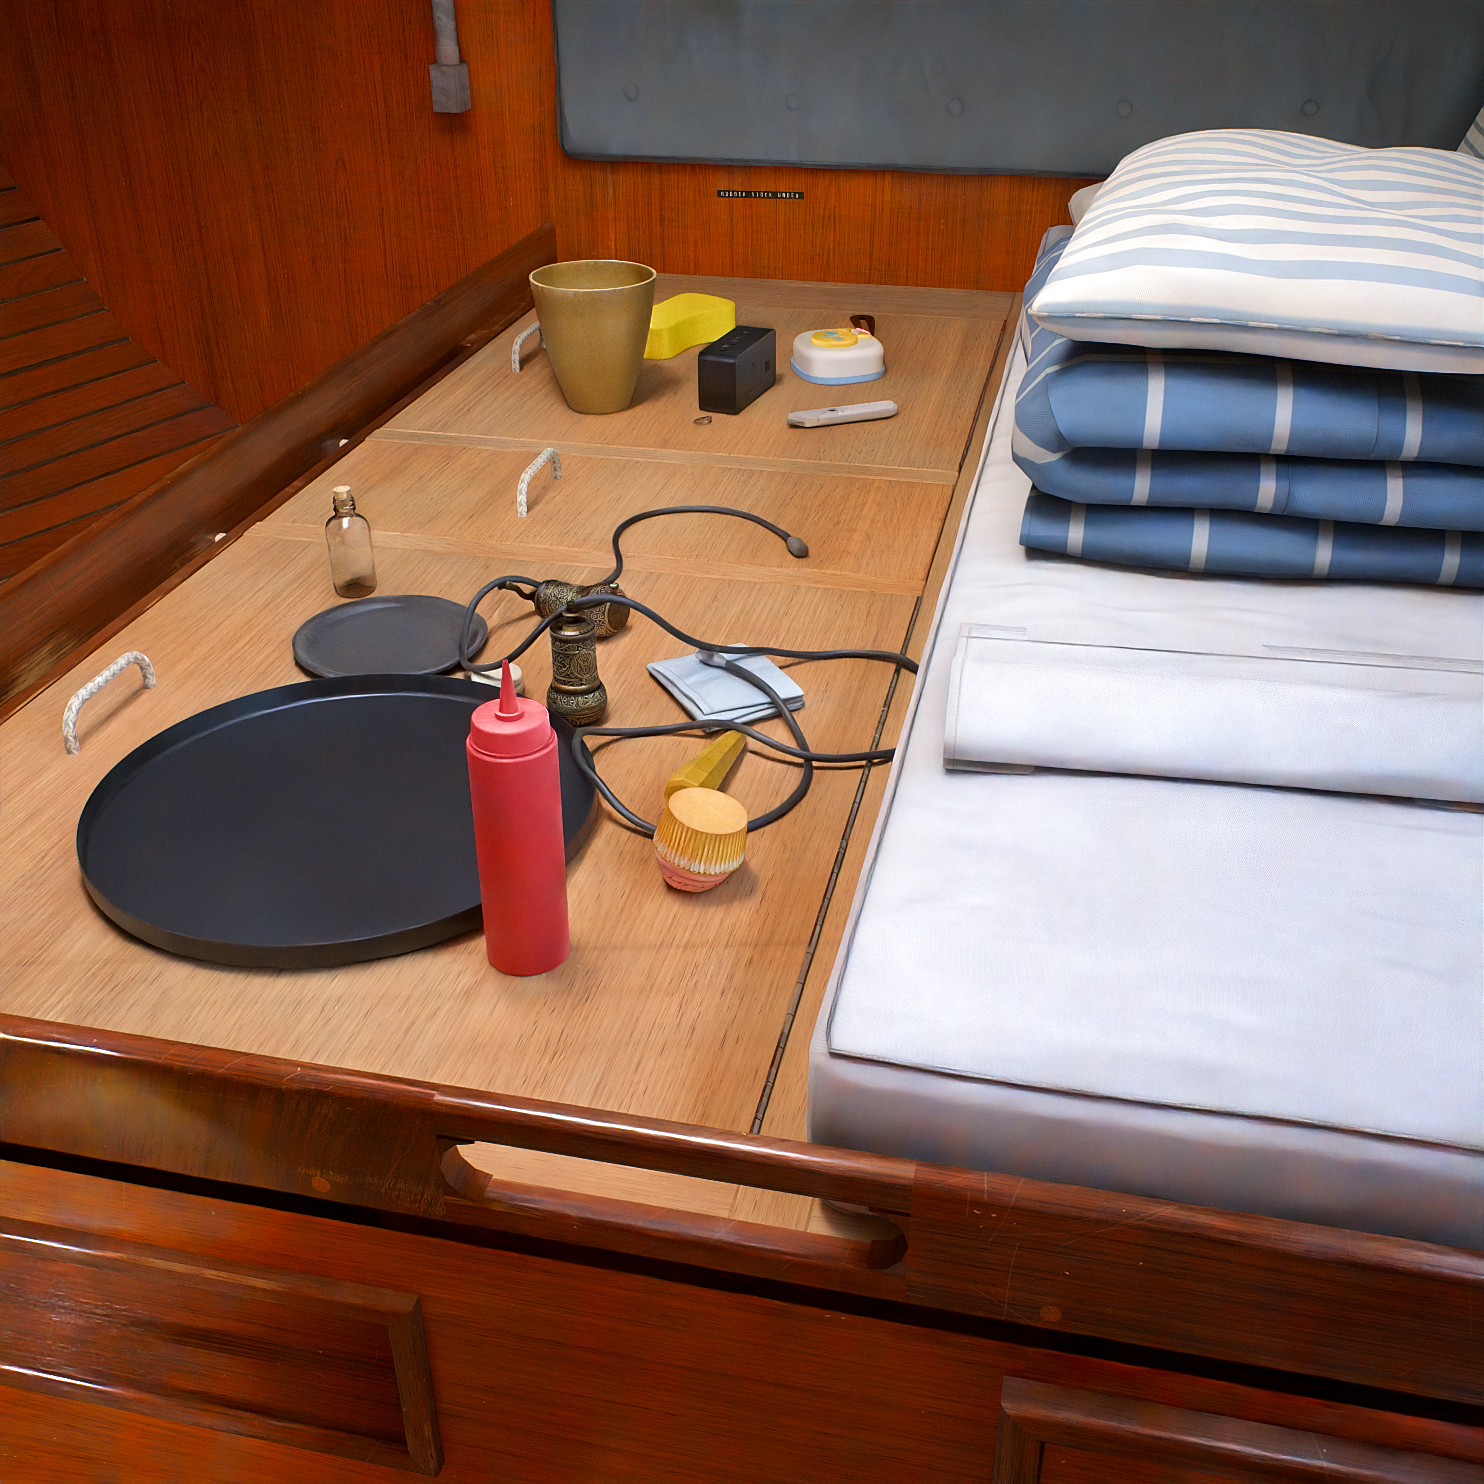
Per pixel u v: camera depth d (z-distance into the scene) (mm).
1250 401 1139
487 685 1270
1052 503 1236
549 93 2411
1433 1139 704
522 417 1904
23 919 1039
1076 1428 769
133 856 1094
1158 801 921
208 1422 950
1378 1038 748
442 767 1195
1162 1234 723
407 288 2617
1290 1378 748
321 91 2488
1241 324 1118
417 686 1291
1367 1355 730
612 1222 805
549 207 2497
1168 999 773
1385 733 925
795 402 1947
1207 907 833
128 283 2727
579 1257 820
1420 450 1128
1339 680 1039
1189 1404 772
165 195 2633
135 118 2579
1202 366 1171
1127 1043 752
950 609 1178
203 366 2773
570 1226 810
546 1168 845
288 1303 875
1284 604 1162
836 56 2250
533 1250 825
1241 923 821
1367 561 1172
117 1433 1000
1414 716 930
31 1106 860
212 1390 939
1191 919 825
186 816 1138
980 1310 773
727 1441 866
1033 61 2195
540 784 922
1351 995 773
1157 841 887
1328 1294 717
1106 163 2246
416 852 1097
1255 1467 754
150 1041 829
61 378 2653
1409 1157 707
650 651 1368
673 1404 861
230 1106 823
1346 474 1148
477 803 932
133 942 1017
